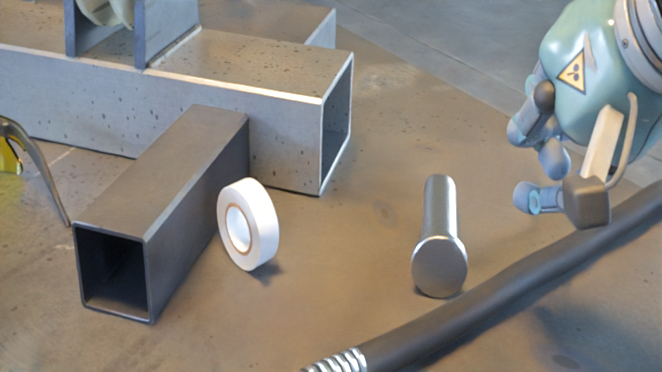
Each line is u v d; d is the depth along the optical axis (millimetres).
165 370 457
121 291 516
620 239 605
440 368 469
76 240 483
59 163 673
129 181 522
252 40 719
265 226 523
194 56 675
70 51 659
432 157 714
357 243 584
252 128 632
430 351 465
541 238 601
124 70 649
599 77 371
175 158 554
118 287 519
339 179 670
